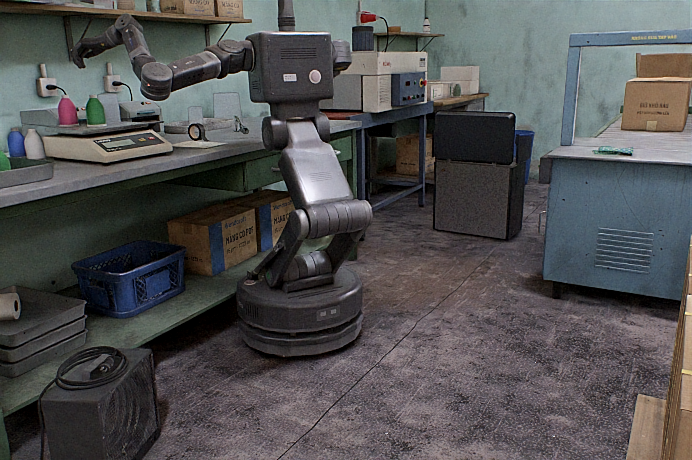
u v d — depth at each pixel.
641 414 1.744
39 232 2.556
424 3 5.728
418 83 4.045
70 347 2.065
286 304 2.265
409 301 2.901
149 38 2.935
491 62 5.575
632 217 2.608
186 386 2.188
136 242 2.653
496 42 5.508
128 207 2.949
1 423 1.714
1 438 1.720
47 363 1.992
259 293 2.369
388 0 5.077
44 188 1.710
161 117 2.702
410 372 2.252
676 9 4.773
